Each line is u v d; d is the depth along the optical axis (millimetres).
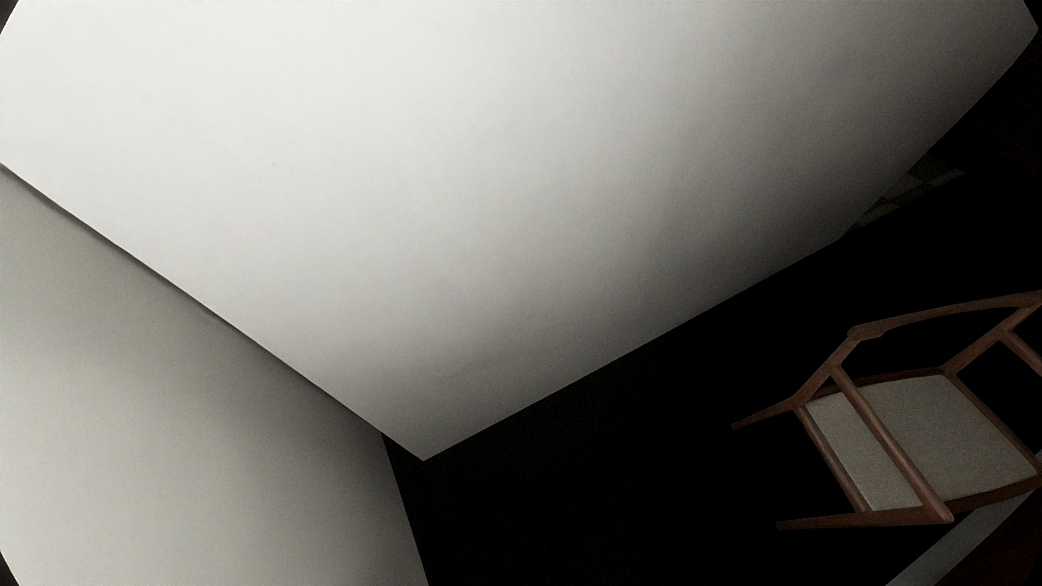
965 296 1832
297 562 675
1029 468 1030
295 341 664
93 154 354
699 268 1354
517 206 675
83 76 315
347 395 879
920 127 1338
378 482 1277
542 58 488
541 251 813
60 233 512
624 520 1381
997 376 1616
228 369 734
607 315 1271
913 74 1011
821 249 2025
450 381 1082
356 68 399
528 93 517
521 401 1534
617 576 1291
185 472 529
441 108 476
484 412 1423
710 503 1399
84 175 363
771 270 1868
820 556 1301
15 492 340
